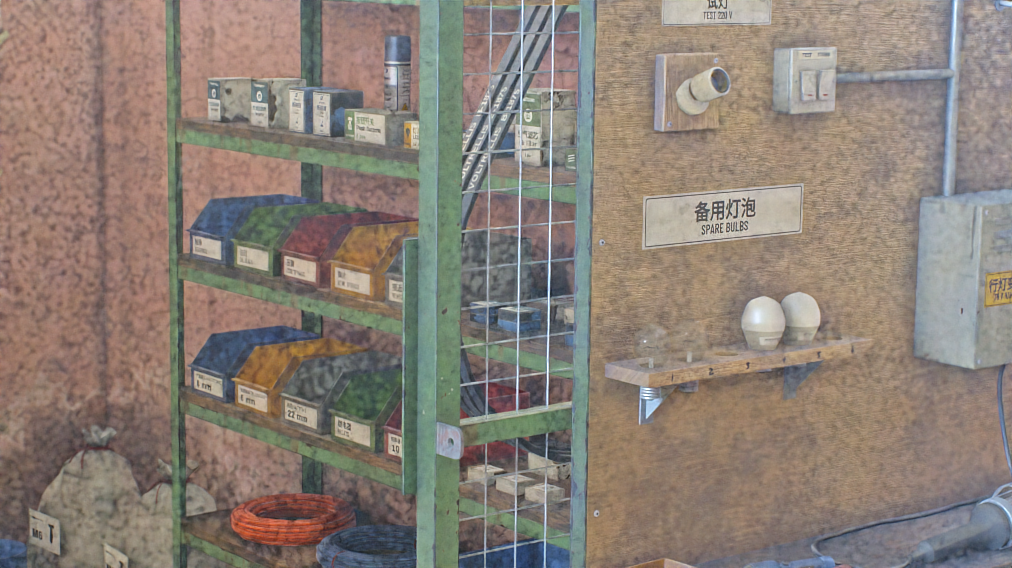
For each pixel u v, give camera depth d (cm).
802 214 291.3
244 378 447.3
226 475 525.5
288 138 418.6
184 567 473.4
